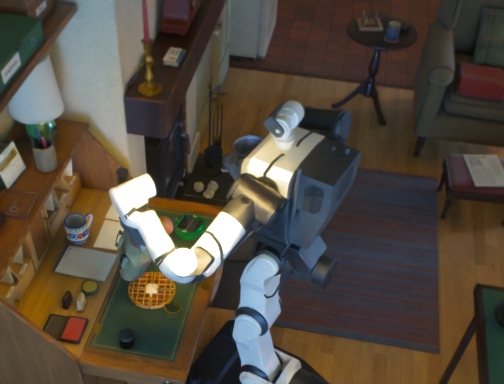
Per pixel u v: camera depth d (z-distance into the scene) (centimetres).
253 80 476.2
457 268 356.6
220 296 339.4
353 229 374.4
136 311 232.5
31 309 232.1
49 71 221.5
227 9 440.6
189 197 389.7
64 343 222.6
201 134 424.6
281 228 197.4
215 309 334.3
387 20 420.4
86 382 231.9
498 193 361.2
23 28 196.8
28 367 226.5
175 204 270.1
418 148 415.1
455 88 387.3
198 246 174.0
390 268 354.9
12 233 211.9
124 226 195.8
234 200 176.5
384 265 356.3
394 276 351.1
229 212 175.3
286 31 524.6
